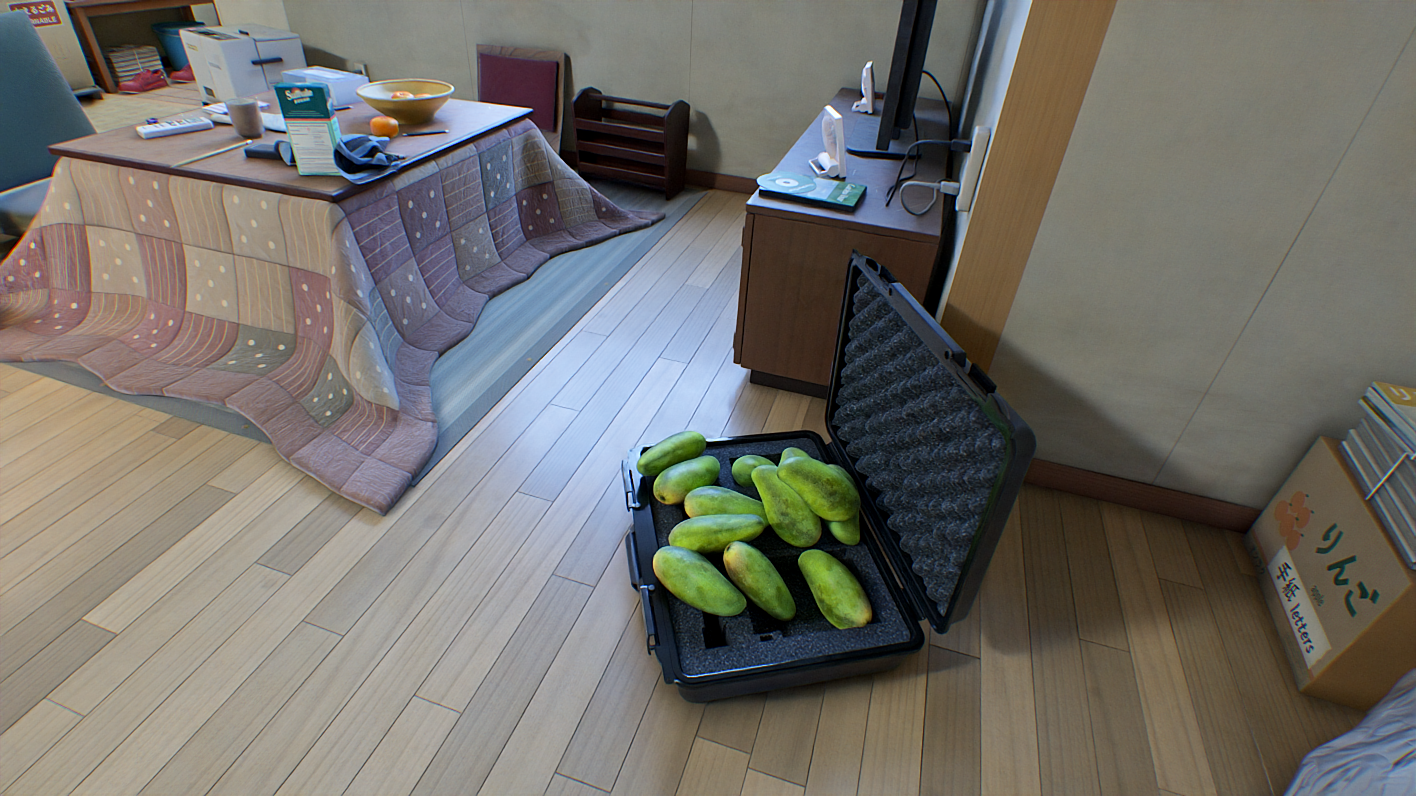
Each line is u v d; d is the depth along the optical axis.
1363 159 0.870
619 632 0.986
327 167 1.371
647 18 2.322
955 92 2.167
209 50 2.407
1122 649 1.008
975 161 1.065
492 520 1.149
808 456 1.153
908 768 0.848
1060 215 1.026
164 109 3.124
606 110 2.520
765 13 2.204
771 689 0.911
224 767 0.797
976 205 1.055
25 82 1.942
